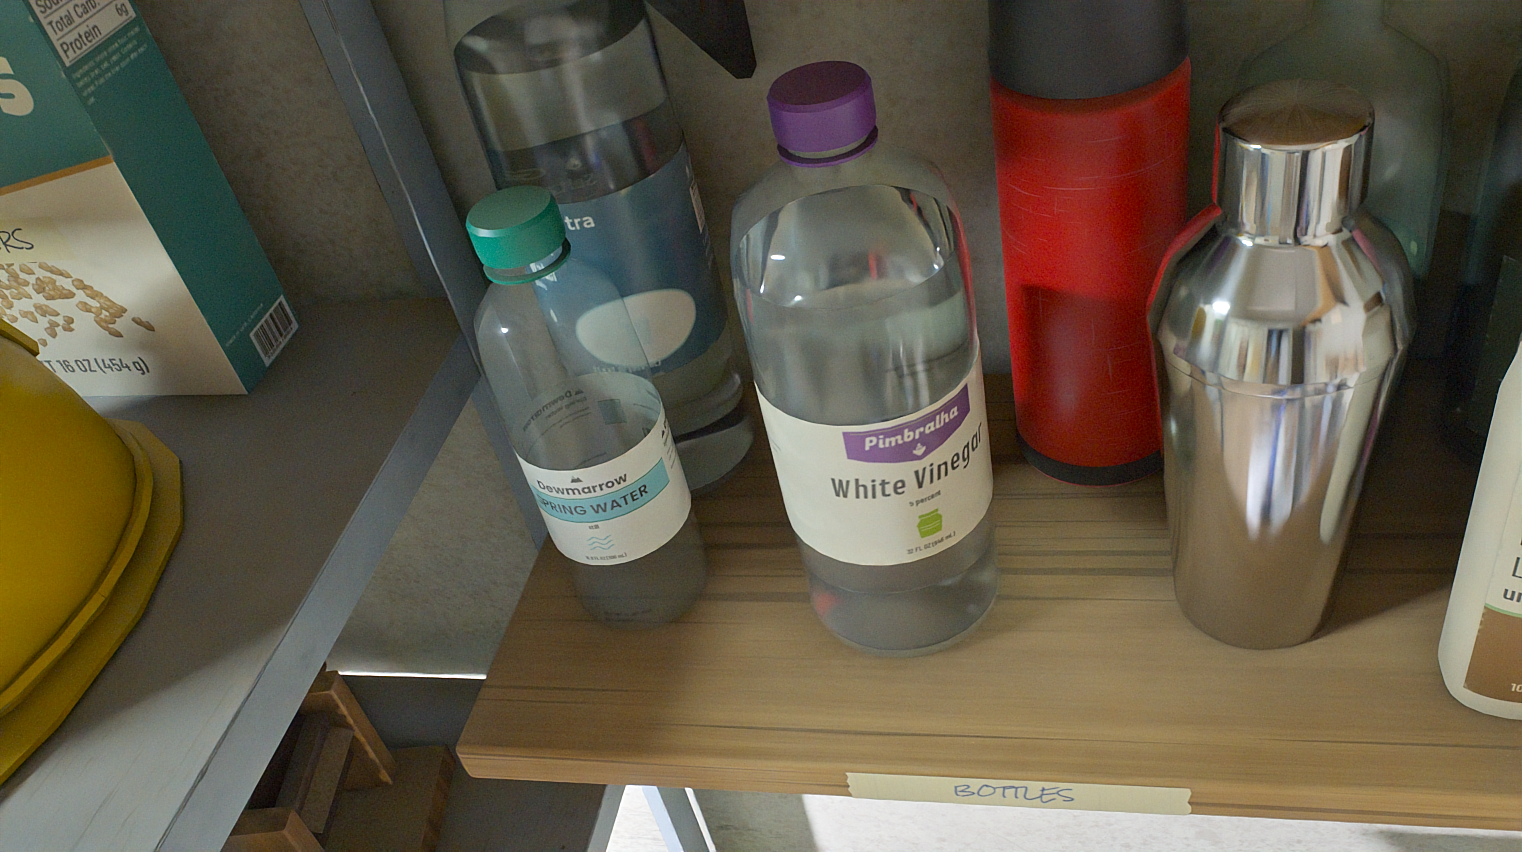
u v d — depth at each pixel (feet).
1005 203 1.710
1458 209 1.858
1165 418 1.494
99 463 1.787
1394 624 1.652
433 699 2.973
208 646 1.657
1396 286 1.310
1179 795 1.549
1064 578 1.816
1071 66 1.503
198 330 2.023
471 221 1.526
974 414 1.550
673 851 3.377
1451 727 1.525
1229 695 1.617
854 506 1.562
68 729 1.590
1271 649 1.658
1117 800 1.579
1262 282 1.304
